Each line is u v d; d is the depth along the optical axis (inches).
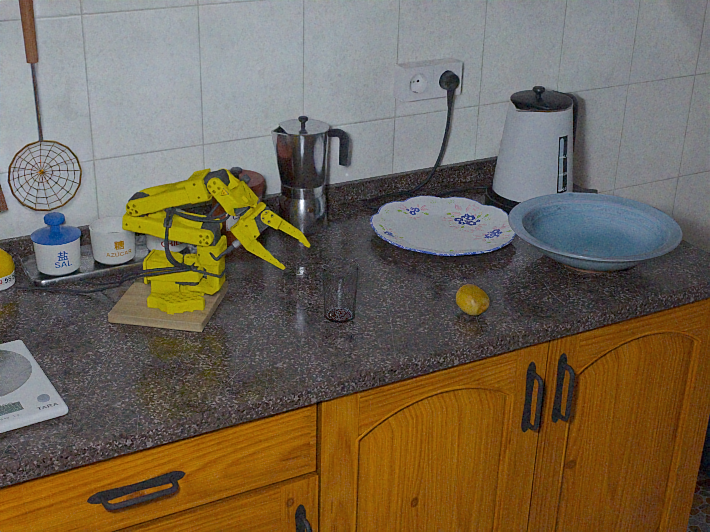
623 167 96.37
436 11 80.40
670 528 81.72
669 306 69.98
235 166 77.36
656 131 96.60
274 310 66.01
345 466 62.73
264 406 57.00
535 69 87.13
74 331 62.98
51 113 69.36
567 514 75.16
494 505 71.32
